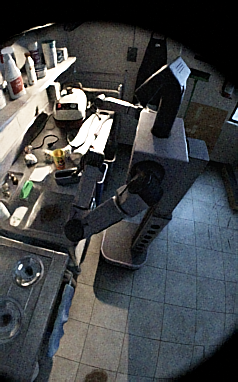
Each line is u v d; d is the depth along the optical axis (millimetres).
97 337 1371
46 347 1329
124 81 1770
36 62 1002
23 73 1073
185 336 1338
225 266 1651
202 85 1601
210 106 1740
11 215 991
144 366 1233
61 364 1258
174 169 574
